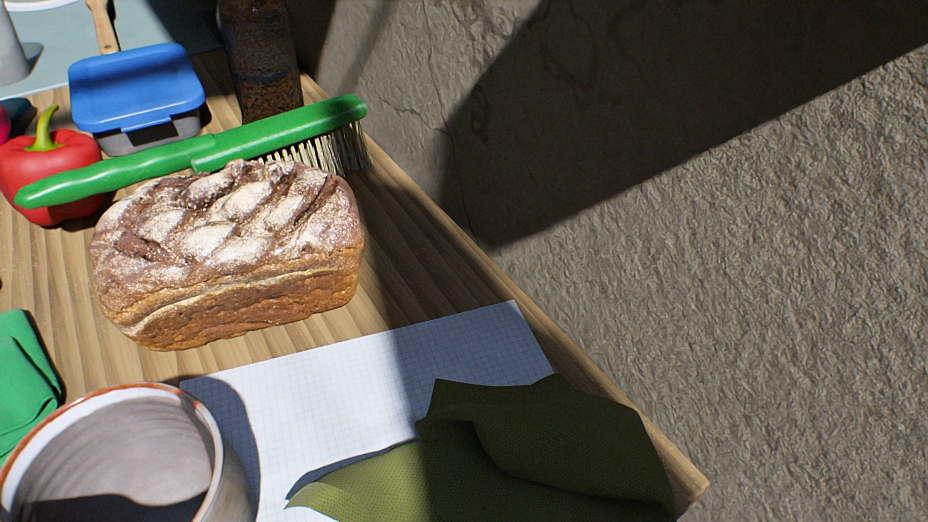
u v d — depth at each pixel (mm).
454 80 425
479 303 423
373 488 303
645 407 380
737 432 314
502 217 444
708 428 333
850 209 214
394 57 493
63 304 404
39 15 794
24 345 362
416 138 519
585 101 316
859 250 217
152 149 426
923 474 227
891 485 242
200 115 600
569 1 296
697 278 297
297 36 694
